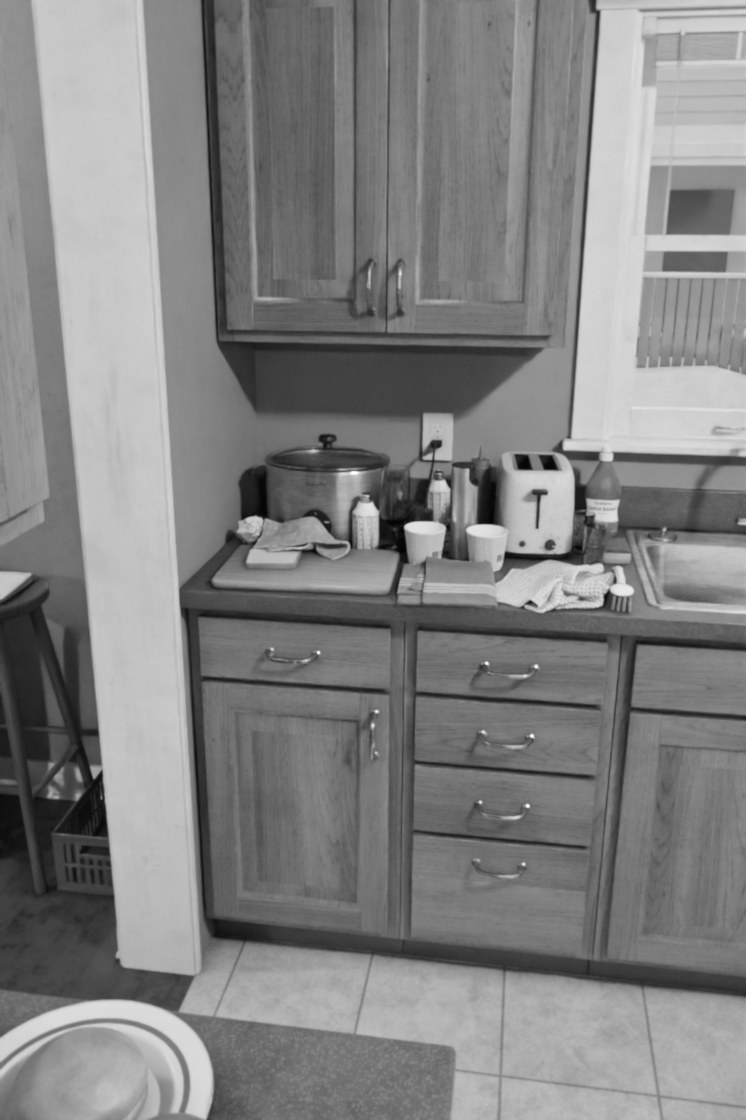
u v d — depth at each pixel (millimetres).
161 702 1981
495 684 1912
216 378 2116
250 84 1912
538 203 1891
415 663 1947
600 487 2244
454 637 1895
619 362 2339
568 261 1934
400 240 1952
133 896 2144
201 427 2034
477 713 1938
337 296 2013
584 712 1901
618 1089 1897
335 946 2276
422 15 1824
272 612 1911
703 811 1928
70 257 1729
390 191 1927
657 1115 1841
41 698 2811
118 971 2198
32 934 2314
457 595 1873
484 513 2324
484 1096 1880
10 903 2422
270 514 2255
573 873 2016
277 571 1986
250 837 2117
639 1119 1832
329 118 1904
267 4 1860
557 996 2131
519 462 2277
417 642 1911
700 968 2062
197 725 2069
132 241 1703
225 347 2168
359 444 2435
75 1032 778
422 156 1905
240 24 1876
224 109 1927
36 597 2390
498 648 1888
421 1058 822
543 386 2322
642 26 2065
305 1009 2091
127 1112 734
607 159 2134
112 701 1998
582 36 1810
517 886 2046
